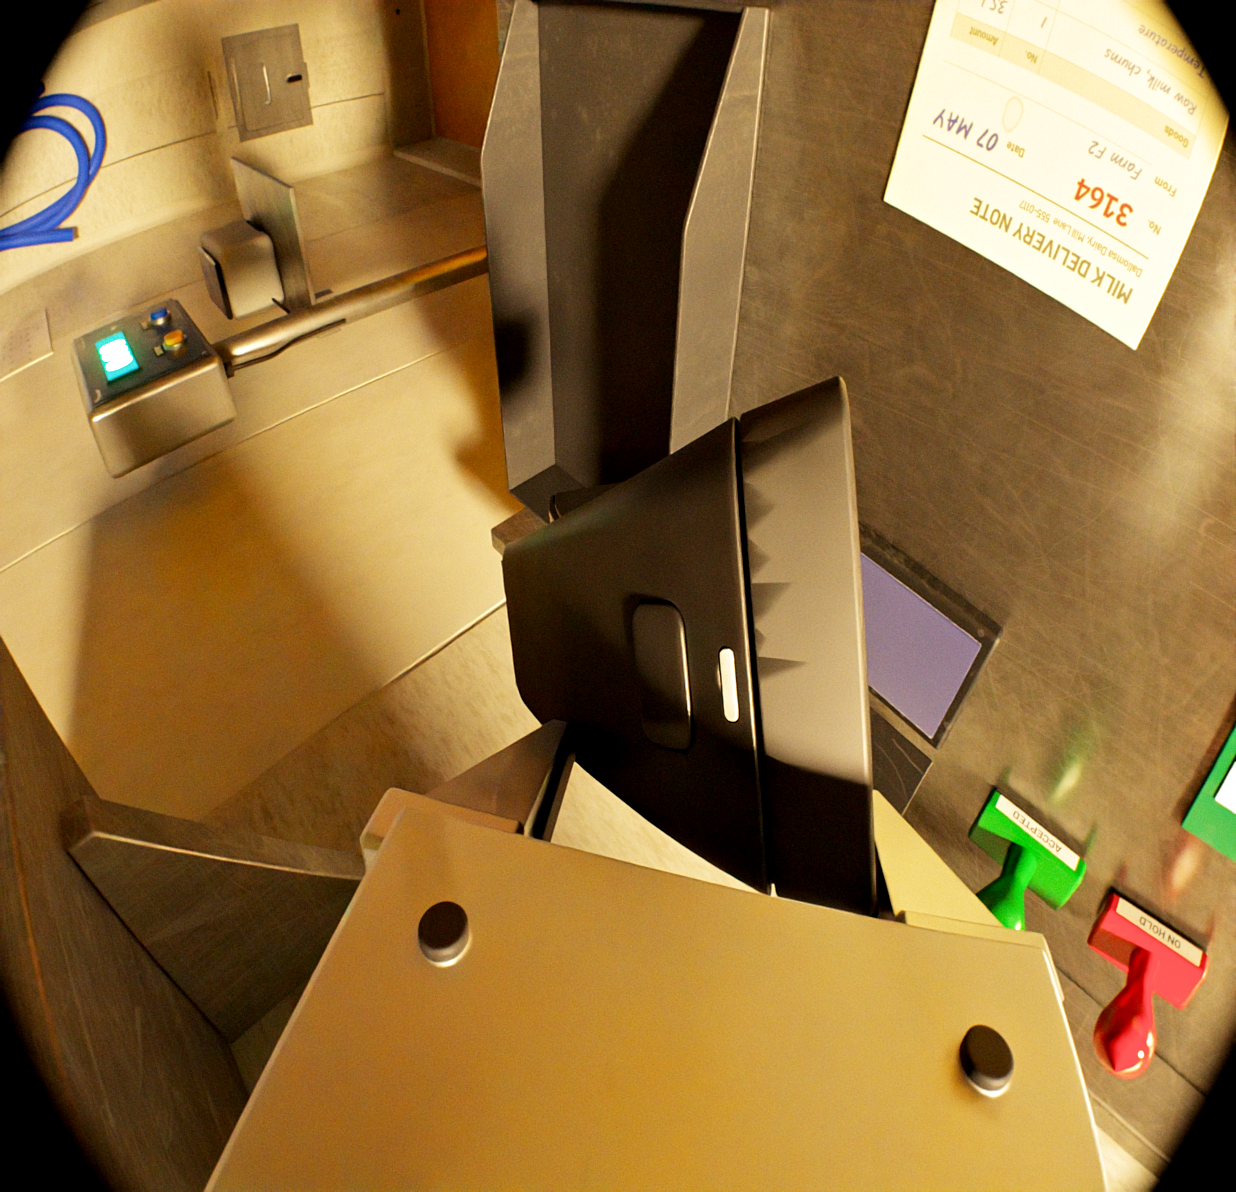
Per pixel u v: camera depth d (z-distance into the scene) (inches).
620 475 20.21
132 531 29.04
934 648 13.45
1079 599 11.21
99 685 22.85
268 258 36.69
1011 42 8.77
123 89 56.25
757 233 13.61
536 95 16.53
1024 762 13.28
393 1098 2.31
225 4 60.14
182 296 49.06
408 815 3.36
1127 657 10.85
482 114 74.68
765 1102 2.42
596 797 20.73
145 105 58.62
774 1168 2.23
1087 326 9.55
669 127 14.04
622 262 16.73
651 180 15.00
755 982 2.81
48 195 54.65
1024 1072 2.51
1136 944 11.78
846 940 3.00
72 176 55.86
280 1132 2.15
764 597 3.90
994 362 10.93
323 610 25.94
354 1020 2.52
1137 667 10.76
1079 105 8.42
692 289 13.09
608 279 17.36
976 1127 2.34
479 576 27.54
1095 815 12.35
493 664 24.31
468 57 72.59
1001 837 13.62
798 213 12.72
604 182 16.14
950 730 14.03
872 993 2.80
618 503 4.71
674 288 15.74
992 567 12.35
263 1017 15.90
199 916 13.05
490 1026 2.57
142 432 26.85
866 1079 2.50
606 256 17.09
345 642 24.83
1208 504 9.00
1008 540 11.90
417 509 30.53
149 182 62.09
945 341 11.47
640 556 4.50
